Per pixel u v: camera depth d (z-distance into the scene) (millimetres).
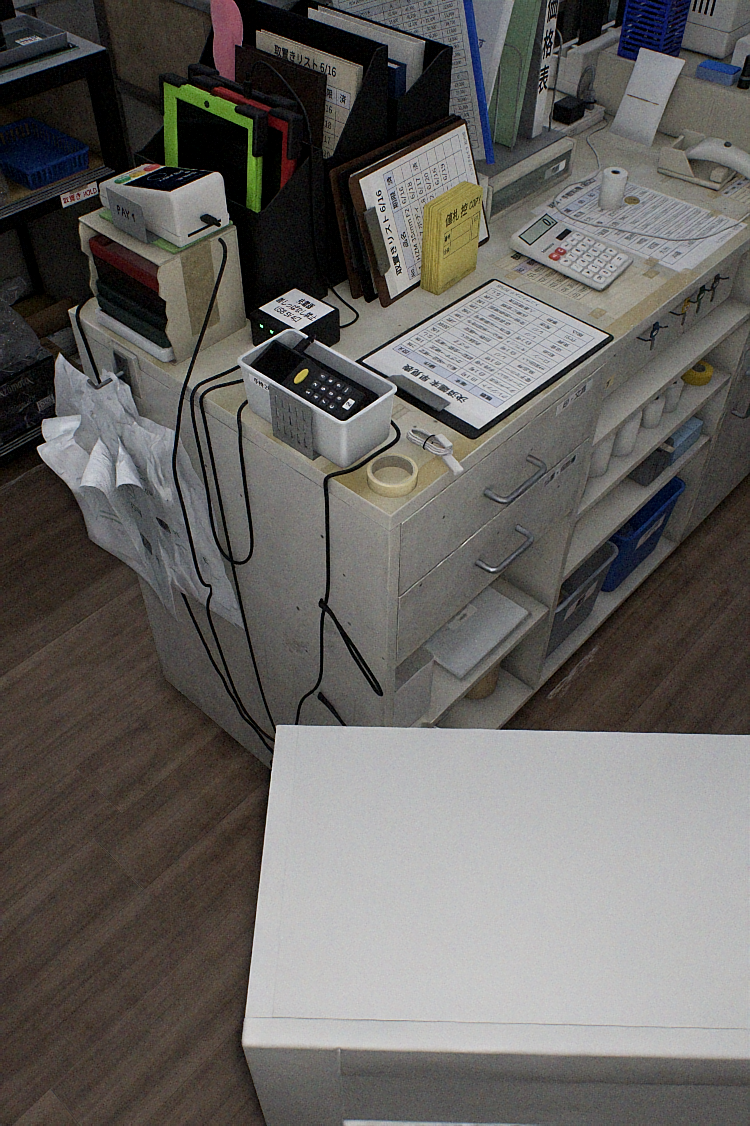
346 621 1363
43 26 2140
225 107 1282
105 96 2177
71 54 2095
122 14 2644
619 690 2091
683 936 964
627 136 1831
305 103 1367
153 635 1992
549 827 1043
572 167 1714
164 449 1372
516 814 1053
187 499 1426
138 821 1874
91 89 2178
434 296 1460
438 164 1449
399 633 1331
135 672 2114
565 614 1955
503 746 1111
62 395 1511
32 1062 1582
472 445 1227
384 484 1150
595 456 1687
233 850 1835
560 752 1106
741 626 2215
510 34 1554
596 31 1961
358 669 1422
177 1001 1648
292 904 983
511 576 1836
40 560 2337
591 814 1053
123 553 1665
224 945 1713
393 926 968
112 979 1672
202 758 1970
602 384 1432
